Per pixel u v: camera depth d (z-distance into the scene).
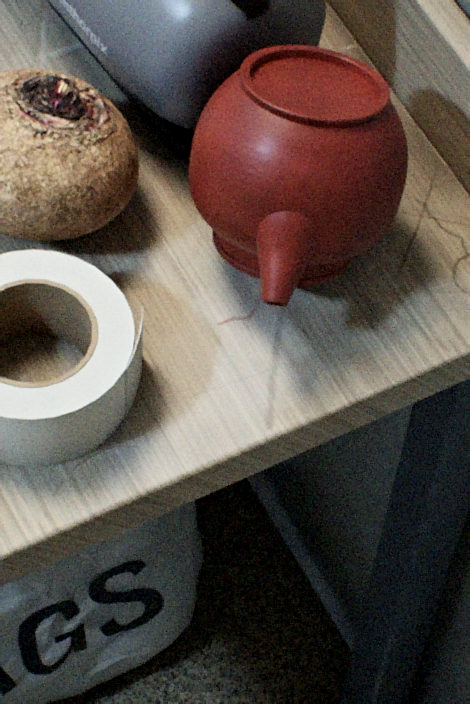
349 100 0.819
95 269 0.827
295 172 0.797
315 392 0.847
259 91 0.804
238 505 1.428
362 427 1.216
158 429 0.833
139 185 0.902
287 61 0.839
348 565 1.350
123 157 0.848
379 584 1.150
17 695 1.270
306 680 1.357
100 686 1.347
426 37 0.884
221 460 0.828
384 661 1.202
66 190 0.828
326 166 0.797
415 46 0.898
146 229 0.889
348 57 0.841
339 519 1.329
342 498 1.305
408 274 0.883
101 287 0.823
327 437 0.860
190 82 0.852
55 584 1.206
